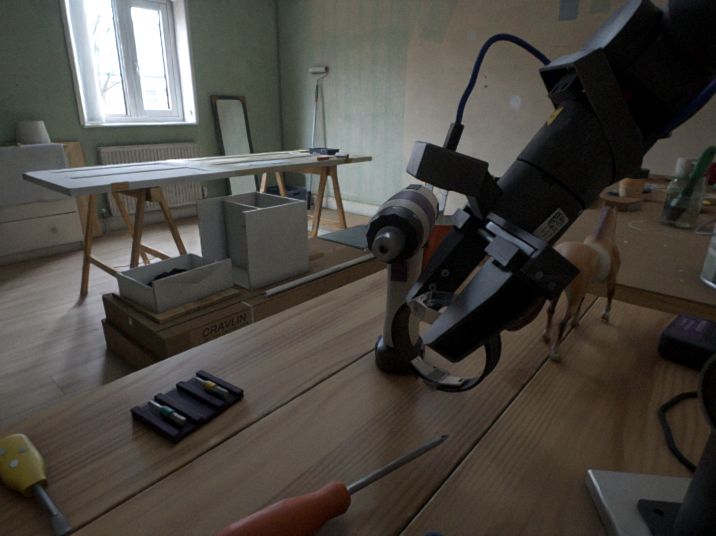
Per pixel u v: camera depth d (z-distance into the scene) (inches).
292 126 195.39
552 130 10.74
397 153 162.20
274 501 12.09
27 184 116.44
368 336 21.24
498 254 10.08
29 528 11.08
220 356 19.34
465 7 132.24
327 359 19.21
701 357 18.21
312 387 17.35
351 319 22.98
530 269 9.13
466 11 132.36
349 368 18.55
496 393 16.94
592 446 14.19
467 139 142.80
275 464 13.39
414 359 13.50
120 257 125.32
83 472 12.92
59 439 14.22
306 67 181.04
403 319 13.60
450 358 11.16
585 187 10.49
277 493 12.35
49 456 13.49
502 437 14.61
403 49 149.70
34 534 10.92
